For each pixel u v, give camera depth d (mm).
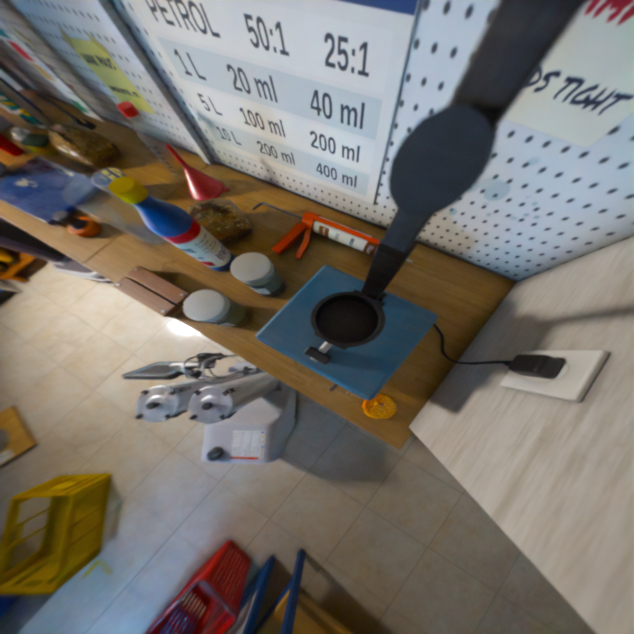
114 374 1342
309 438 1181
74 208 540
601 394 167
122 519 1126
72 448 1236
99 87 521
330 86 273
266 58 279
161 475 1172
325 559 1034
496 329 365
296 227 463
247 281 347
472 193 314
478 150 63
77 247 519
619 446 138
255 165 506
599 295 238
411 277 449
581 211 268
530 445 183
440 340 410
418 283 445
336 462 1142
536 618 937
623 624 96
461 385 331
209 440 877
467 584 980
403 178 81
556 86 188
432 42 200
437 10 182
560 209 277
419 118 260
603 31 156
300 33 239
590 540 120
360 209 468
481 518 1042
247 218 472
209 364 789
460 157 67
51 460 1225
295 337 301
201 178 499
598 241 290
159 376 858
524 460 179
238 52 289
